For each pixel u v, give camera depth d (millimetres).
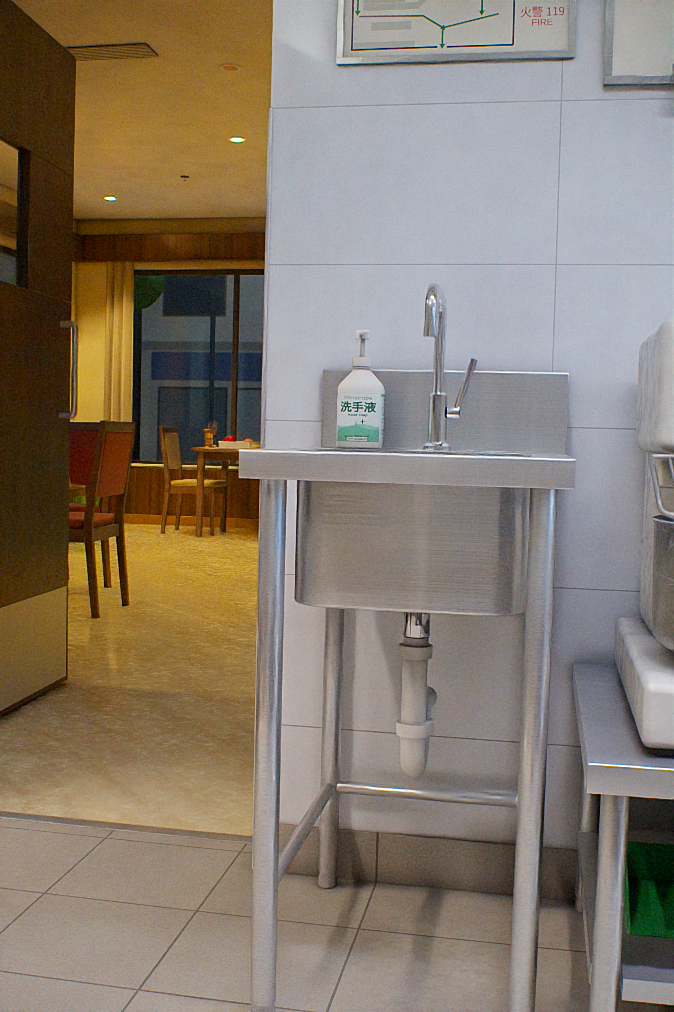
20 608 3379
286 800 2181
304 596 1600
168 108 6698
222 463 9897
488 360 2056
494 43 2017
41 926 1911
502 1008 1673
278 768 1591
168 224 10188
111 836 2354
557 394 2015
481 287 2050
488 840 2110
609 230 2001
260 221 10025
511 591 1547
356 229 2087
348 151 2081
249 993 1701
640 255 1994
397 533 1561
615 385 2016
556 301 2027
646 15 1954
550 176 2015
